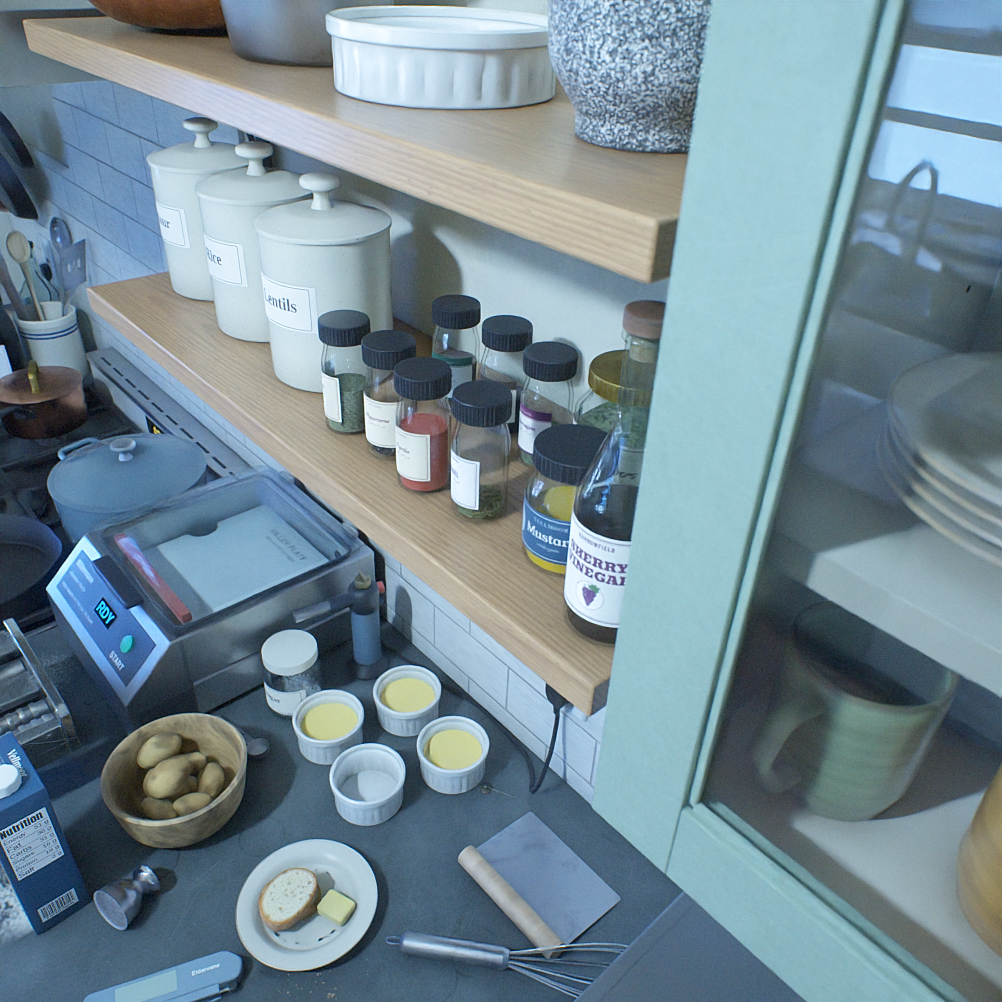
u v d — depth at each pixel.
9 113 1.931
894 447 0.374
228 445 1.593
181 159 0.972
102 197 1.639
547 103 0.616
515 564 0.646
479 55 0.565
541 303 0.835
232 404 0.841
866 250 0.379
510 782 1.095
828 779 0.452
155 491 1.362
